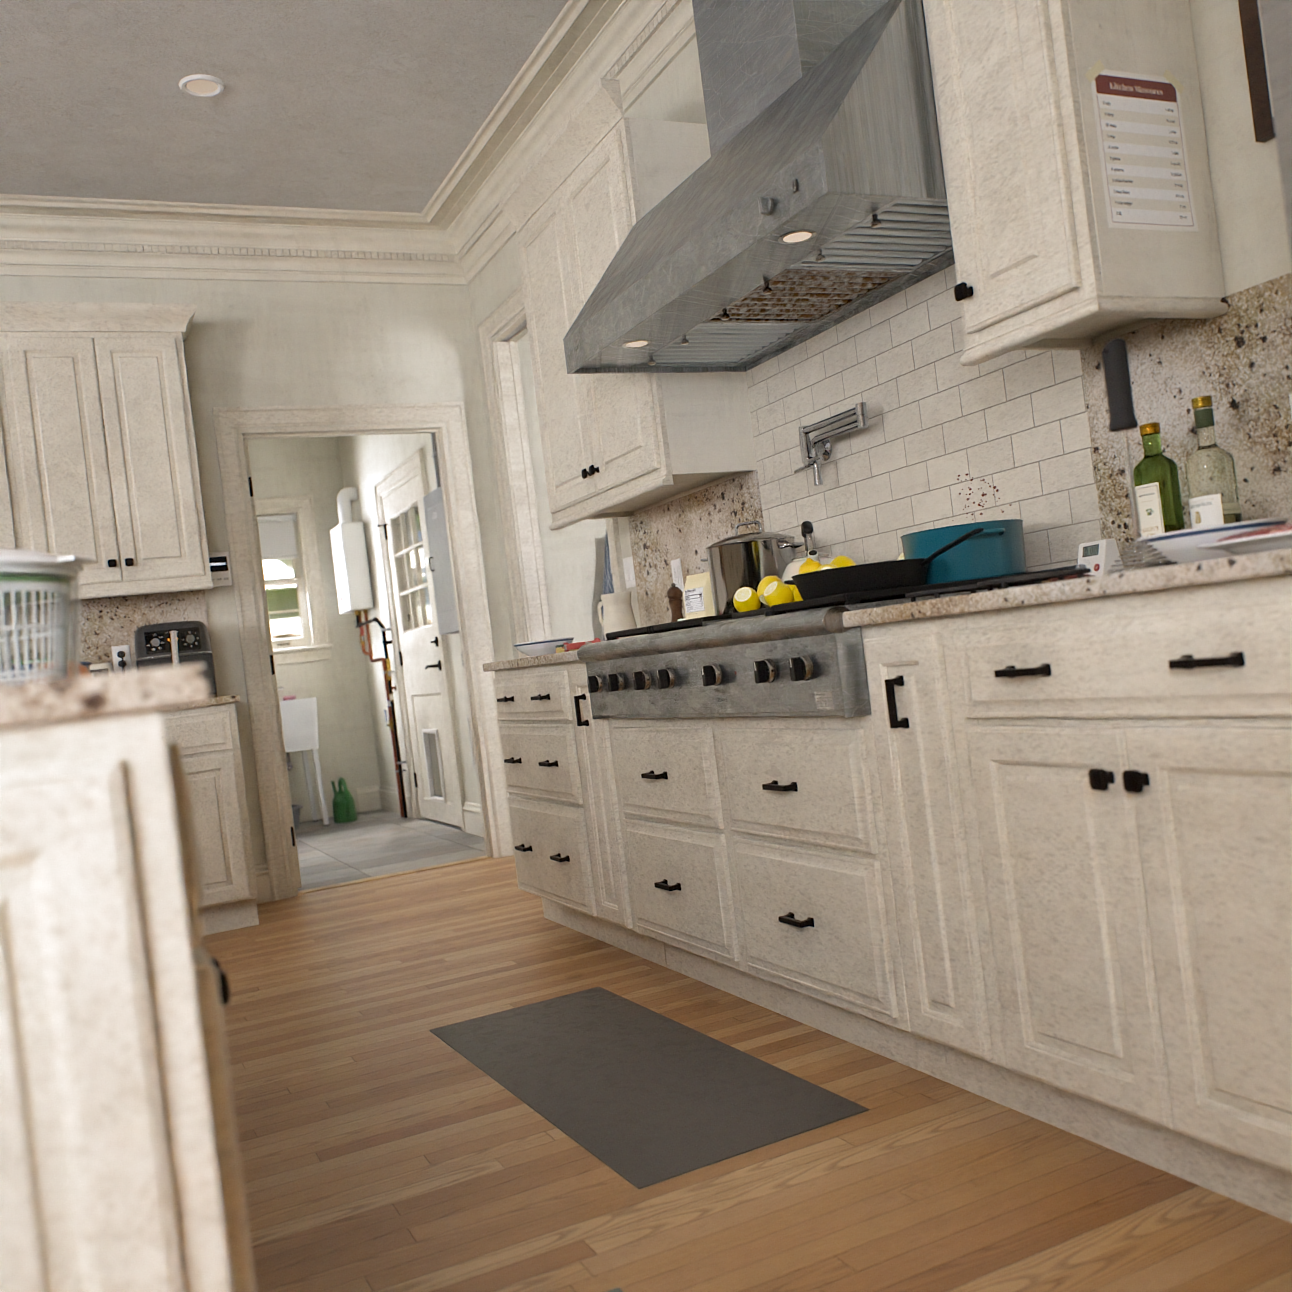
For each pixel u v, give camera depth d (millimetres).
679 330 3197
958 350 2865
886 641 2213
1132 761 1728
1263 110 2104
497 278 5589
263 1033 3277
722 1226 1878
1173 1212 1755
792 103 2687
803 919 2573
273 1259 1951
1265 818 1545
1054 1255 1679
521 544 5733
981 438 2827
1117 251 2117
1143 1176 1874
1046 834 1899
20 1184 803
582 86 4397
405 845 6698
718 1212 1926
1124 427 1751
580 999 3200
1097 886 1819
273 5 3764
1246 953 1593
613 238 3696
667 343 3317
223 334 5458
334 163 4945
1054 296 2160
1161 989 1725
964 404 2866
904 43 2375
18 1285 799
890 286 3023
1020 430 2713
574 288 3990
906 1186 1937
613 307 3154
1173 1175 1866
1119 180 2128
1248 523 1785
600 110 3653
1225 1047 1639
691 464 3628
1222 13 2174
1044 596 1823
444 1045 2974
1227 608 1568
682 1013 2999
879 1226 1819
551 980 3463
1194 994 1688
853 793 2357
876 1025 2542
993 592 1922
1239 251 2195
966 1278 1648
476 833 6766
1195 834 1645
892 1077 2408
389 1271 1864
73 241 5159
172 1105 861
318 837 7557
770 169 2493
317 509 8782
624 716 3271
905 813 2234
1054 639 1838
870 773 2336
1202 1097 1687
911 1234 1784
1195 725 1650
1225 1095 1657
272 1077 2887
